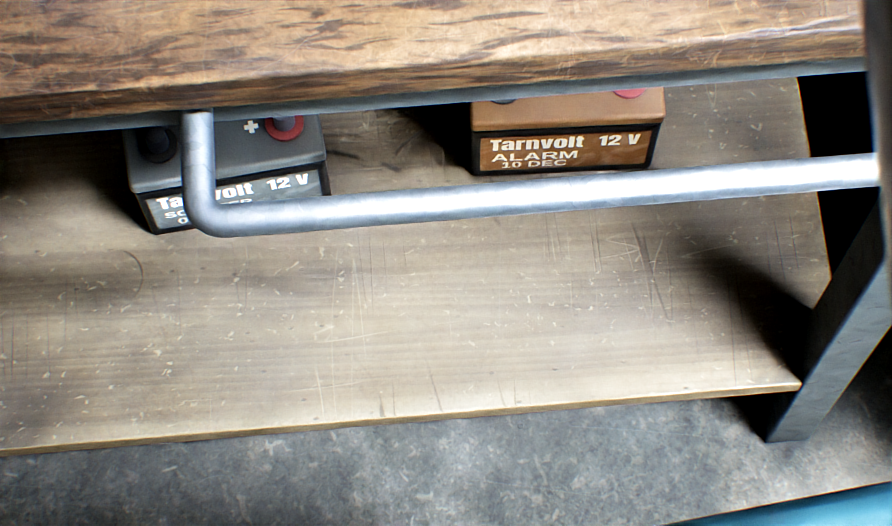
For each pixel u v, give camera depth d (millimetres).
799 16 786
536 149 1384
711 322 1389
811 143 1642
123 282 1401
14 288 1399
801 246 1412
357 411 1363
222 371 1374
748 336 1384
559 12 787
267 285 1400
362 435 1541
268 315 1391
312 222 805
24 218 1421
